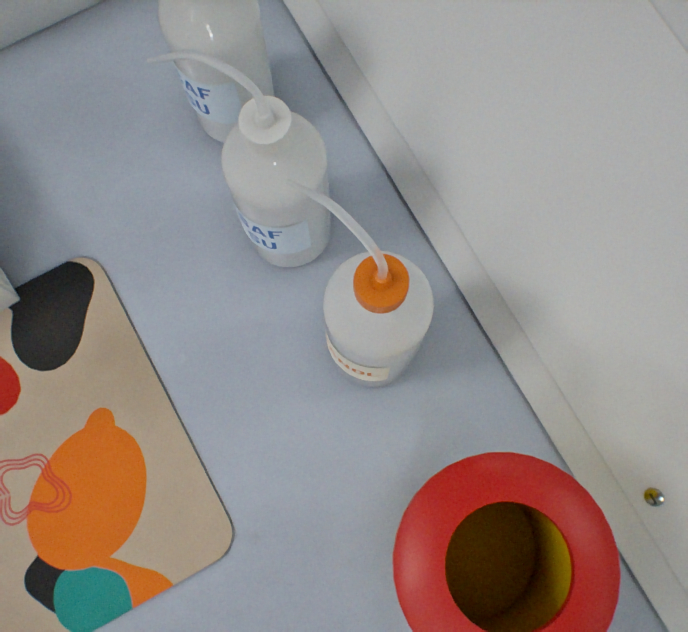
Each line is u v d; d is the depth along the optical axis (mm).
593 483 608
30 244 669
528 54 584
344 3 676
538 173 594
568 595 447
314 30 702
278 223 550
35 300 654
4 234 671
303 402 636
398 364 542
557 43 570
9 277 662
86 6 717
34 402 634
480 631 438
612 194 563
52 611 597
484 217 627
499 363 642
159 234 670
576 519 453
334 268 662
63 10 706
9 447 626
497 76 602
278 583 604
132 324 652
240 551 609
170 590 603
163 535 610
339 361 572
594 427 599
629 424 582
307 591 602
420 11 633
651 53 532
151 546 608
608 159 561
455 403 635
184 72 582
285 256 626
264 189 509
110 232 671
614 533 604
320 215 579
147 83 703
